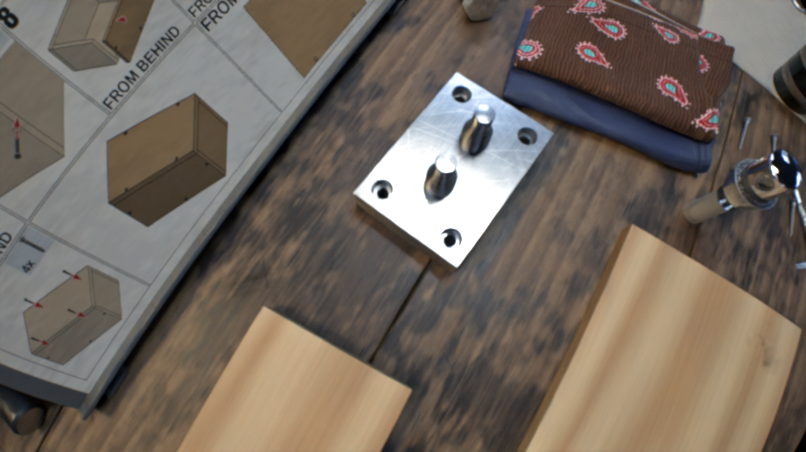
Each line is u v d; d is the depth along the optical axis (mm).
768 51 353
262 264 290
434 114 298
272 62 290
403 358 271
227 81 270
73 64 203
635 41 326
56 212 216
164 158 254
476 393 264
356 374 254
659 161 315
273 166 312
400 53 344
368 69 339
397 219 274
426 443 255
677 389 250
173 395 263
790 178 207
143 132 241
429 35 350
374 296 283
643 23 335
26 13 178
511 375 268
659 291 269
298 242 295
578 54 319
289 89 305
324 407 248
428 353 272
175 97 249
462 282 286
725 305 266
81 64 206
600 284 280
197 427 243
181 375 267
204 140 270
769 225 299
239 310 280
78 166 219
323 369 255
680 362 255
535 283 286
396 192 280
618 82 309
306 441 242
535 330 276
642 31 330
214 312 280
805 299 280
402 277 287
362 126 323
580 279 287
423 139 292
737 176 237
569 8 342
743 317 263
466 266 290
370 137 320
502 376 268
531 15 352
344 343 274
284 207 303
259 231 297
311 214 301
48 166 207
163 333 275
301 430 244
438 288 285
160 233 264
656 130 311
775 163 211
